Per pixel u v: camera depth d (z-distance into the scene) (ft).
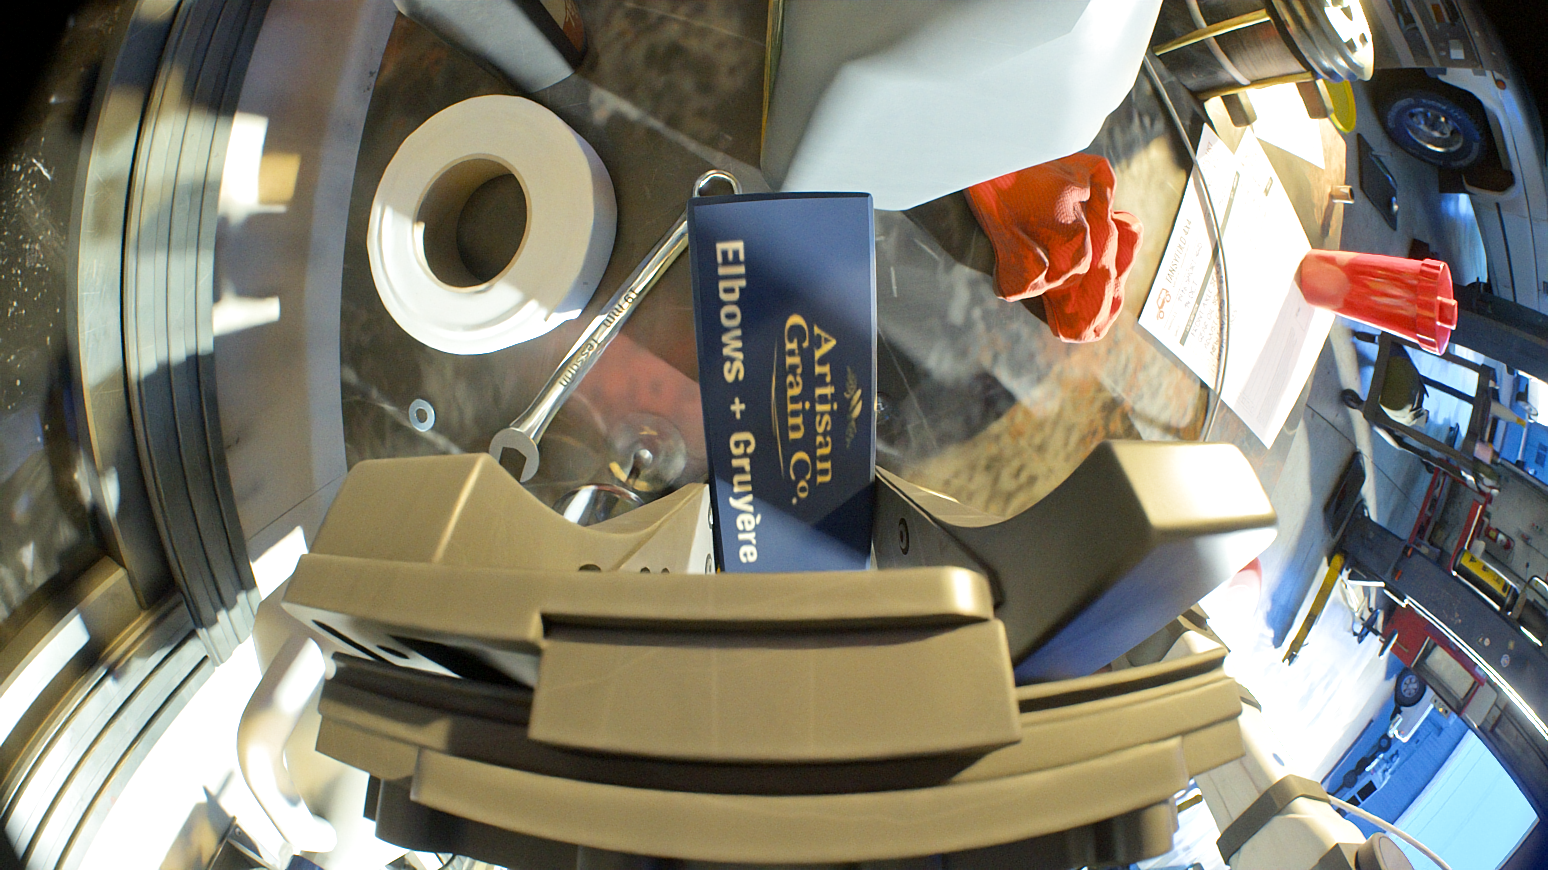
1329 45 0.290
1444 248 3.277
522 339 0.847
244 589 0.849
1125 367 1.120
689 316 1.009
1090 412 1.163
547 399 1.025
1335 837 0.263
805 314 0.370
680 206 0.916
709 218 0.334
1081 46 0.216
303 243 0.916
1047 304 1.016
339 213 1.027
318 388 1.168
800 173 0.671
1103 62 0.228
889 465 1.178
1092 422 1.176
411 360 0.974
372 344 0.944
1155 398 1.162
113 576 0.404
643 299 0.971
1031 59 0.244
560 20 0.584
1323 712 9.725
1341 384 4.412
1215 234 0.966
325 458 1.264
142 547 0.508
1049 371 1.112
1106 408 1.163
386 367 0.971
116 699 0.321
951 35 0.246
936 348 1.074
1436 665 5.741
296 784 0.525
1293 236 0.961
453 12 0.398
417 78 0.703
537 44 0.594
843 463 0.423
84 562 0.350
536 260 0.775
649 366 1.042
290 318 0.959
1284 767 0.458
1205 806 10.007
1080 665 0.195
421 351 0.970
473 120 0.651
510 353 0.999
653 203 0.908
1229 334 1.071
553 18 0.561
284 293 0.904
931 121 0.381
